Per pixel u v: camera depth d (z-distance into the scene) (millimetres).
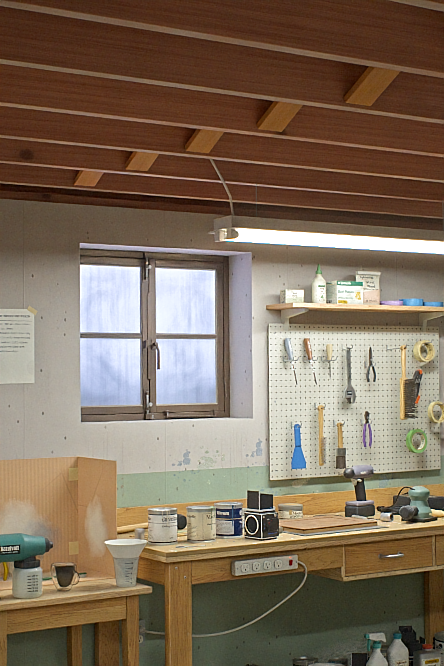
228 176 4499
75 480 4701
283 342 5260
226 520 4574
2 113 3594
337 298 5233
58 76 3247
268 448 5229
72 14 2390
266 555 4497
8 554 4020
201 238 5078
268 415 5234
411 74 3374
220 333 5326
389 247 4823
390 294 5617
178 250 5098
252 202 5059
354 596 5456
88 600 4125
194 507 4540
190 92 3466
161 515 4409
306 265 5365
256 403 5203
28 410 4643
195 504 5001
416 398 5583
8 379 4602
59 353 4719
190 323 5258
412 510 4966
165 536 4409
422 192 5005
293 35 2656
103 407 5012
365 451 5485
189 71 2989
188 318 5253
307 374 5324
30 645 4621
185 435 5011
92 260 5004
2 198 4658
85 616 4159
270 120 3554
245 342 5243
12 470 4564
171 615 4276
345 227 4686
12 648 4582
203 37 2562
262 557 4475
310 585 5328
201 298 5291
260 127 3570
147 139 3854
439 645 5186
